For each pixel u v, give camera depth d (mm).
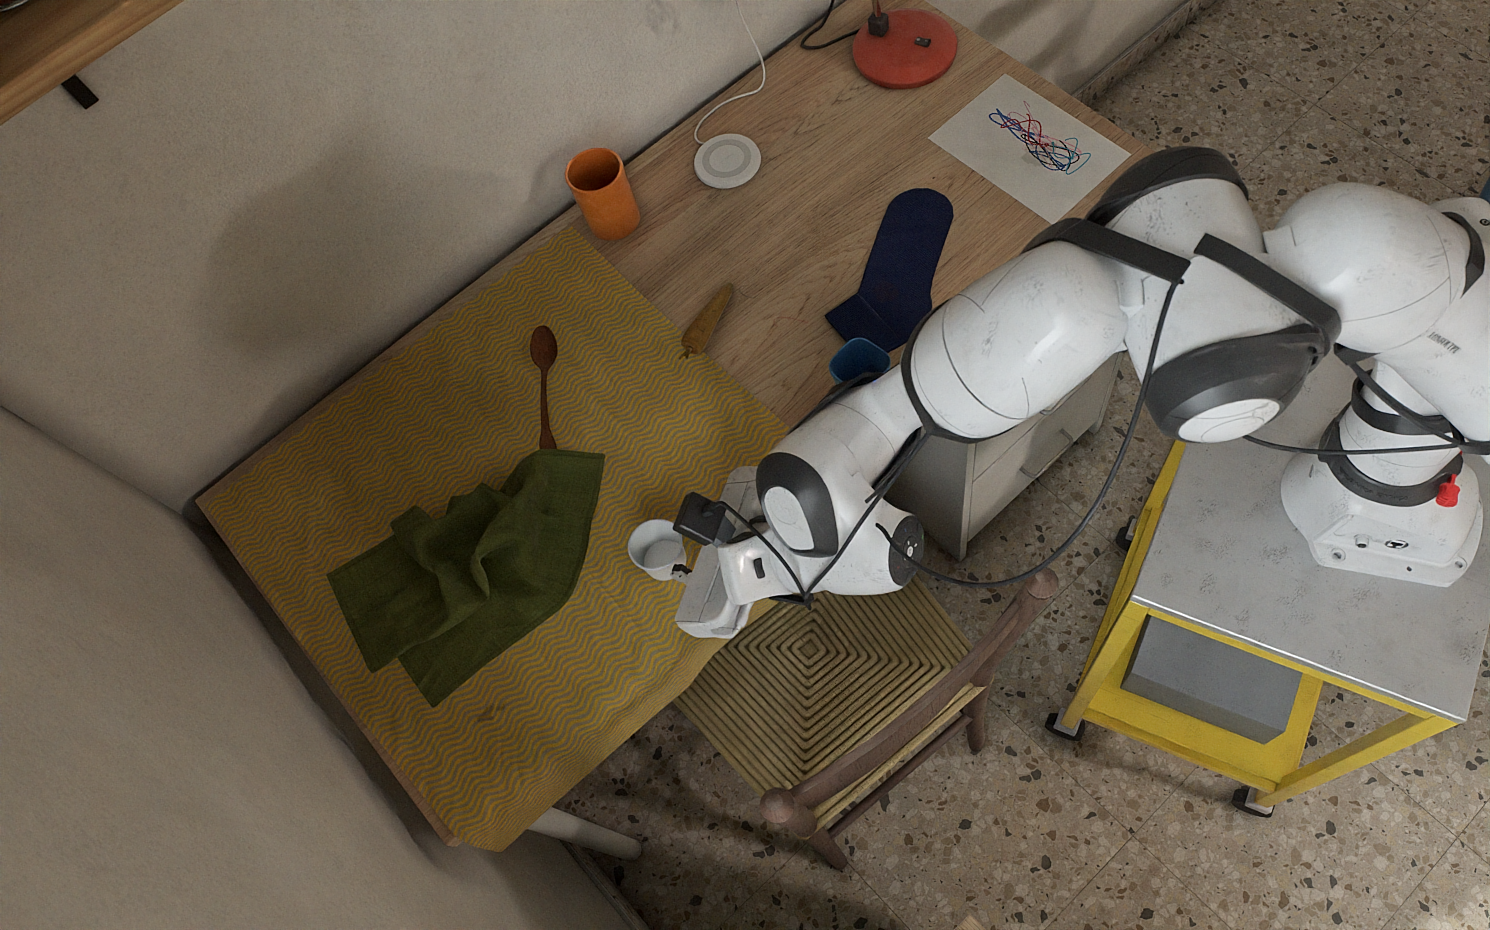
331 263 1239
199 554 1268
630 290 1375
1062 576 1955
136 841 668
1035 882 1751
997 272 710
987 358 708
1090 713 1651
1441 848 1712
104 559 990
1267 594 1116
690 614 1072
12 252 967
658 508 1247
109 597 932
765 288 1359
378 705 1182
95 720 742
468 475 1288
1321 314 655
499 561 1232
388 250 1287
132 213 1026
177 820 734
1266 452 1180
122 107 953
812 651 1480
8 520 869
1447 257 670
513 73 1241
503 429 1310
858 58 1482
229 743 916
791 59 1513
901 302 1328
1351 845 1727
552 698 1167
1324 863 1721
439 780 1142
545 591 1217
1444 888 1688
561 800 1875
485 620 1209
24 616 767
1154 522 1747
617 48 1327
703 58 1447
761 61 1463
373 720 1176
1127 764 1812
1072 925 1719
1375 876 1705
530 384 1332
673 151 1464
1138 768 1808
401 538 1224
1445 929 1665
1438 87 2325
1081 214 1361
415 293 1366
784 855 1804
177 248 1086
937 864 1776
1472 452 821
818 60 1508
